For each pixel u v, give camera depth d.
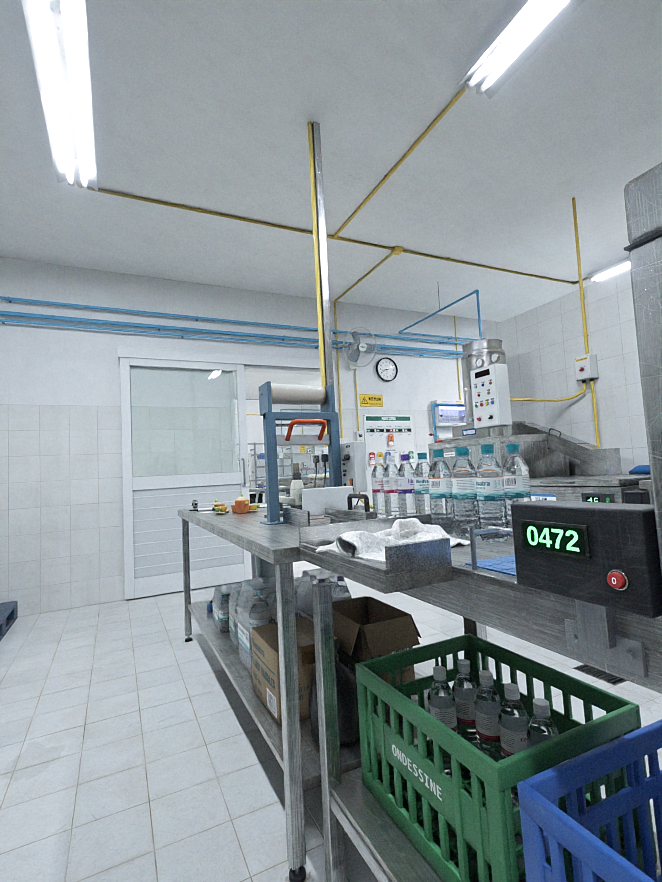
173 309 4.222
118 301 4.024
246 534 1.444
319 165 2.423
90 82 2.050
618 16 1.969
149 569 3.906
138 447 3.989
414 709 0.874
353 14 1.887
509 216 3.471
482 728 1.029
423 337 5.459
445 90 2.285
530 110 2.447
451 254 4.034
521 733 0.953
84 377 3.857
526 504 0.592
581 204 3.370
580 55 2.141
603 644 0.564
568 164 2.908
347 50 2.042
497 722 1.021
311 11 1.866
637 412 2.917
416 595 0.944
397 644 1.502
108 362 3.946
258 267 4.080
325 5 1.846
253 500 7.821
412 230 3.590
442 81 2.231
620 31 2.038
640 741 0.758
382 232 3.595
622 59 2.178
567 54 2.131
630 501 0.775
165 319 4.183
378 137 2.574
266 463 1.736
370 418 5.028
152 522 3.948
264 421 1.749
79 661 2.559
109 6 1.812
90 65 2.055
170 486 4.024
